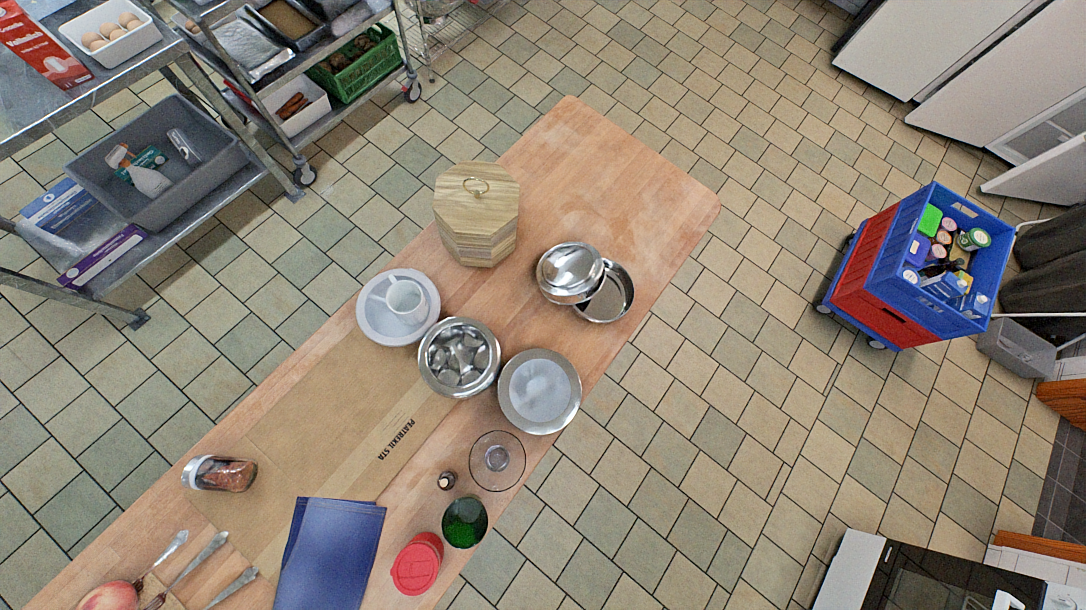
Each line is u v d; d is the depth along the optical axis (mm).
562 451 1770
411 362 987
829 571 1673
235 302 1840
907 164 2538
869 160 2517
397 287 917
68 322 1741
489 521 896
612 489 1740
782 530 1754
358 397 949
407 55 2046
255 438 899
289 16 1704
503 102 2377
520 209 1166
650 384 1908
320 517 856
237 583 808
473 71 2432
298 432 912
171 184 1712
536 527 1663
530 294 1082
